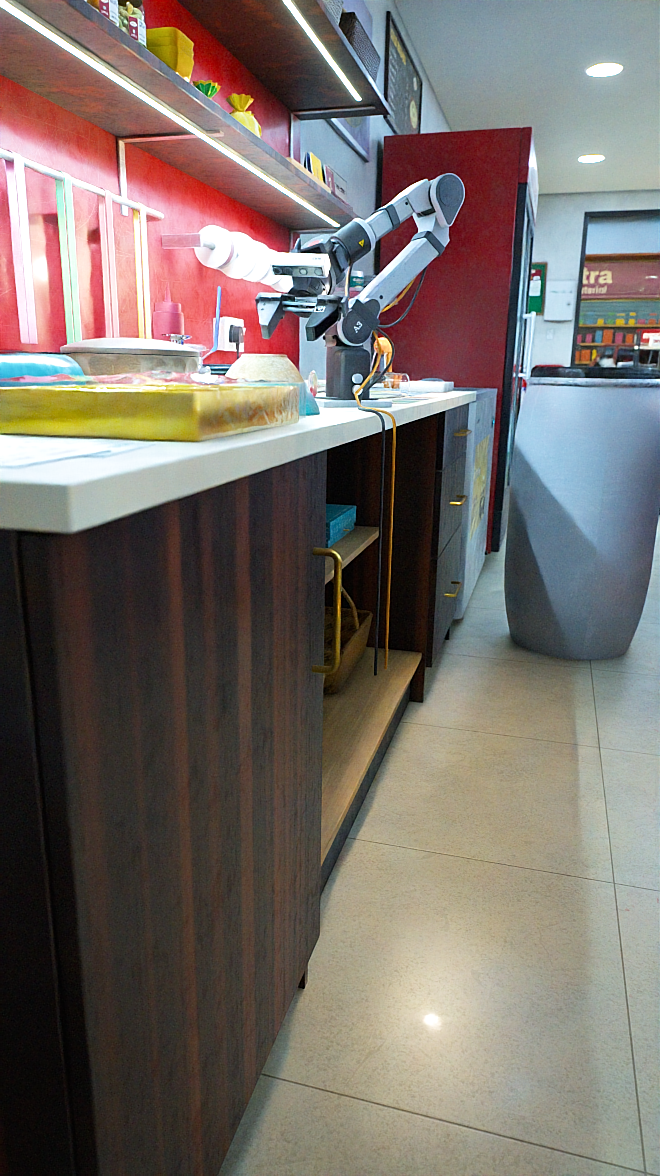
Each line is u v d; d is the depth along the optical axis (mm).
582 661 2715
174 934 699
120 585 556
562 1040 1172
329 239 1334
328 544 1972
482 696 2410
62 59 1182
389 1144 1011
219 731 760
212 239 1844
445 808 1789
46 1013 569
